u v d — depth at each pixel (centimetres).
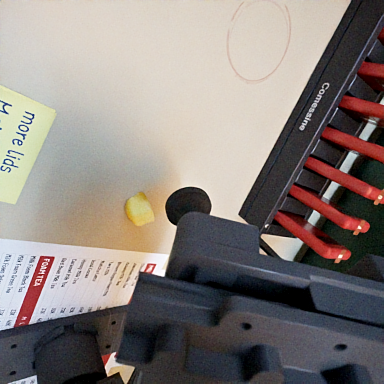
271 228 36.2
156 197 31.2
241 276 7.1
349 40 30.8
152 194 30.7
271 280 6.8
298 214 39.7
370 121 32.2
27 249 26.8
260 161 36.3
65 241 28.3
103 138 25.5
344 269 47.7
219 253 6.7
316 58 33.0
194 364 6.2
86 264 30.7
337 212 30.3
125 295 35.7
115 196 28.7
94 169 26.4
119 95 24.4
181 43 24.9
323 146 33.6
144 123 26.7
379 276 7.7
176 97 27.0
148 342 6.3
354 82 31.1
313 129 32.3
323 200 32.9
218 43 26.5
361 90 32.3
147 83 25.1
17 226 25.4
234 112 31.0
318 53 32.8
